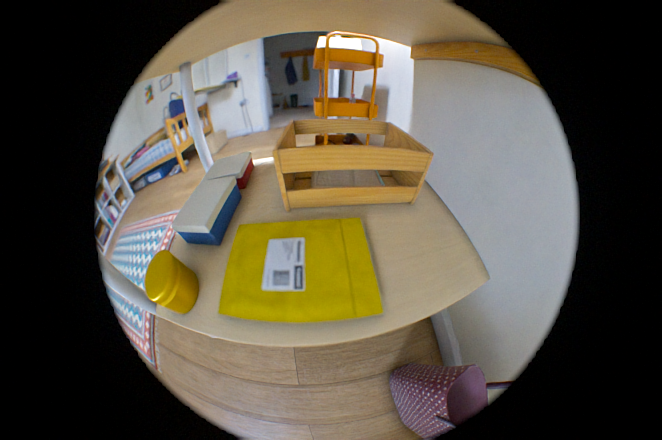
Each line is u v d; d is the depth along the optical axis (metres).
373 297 0.220
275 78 2.957
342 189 0.337
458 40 0.120
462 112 0.269
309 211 0.371
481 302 0.252
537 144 0.088
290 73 2.846
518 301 0.135
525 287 0.127
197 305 0.186
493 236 0.244
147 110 0.736
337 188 0.336
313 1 0.090
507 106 0.127
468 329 0.268
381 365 0.343
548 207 0.088
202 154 0.442
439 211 0.391
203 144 0.425
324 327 0.201
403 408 0.168
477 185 0.286
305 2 0.090
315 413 0.203
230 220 0.337
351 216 0.365
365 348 0.392
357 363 0.354
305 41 2.269
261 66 1.224
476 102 0.210
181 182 1.053
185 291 0.168
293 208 0.373
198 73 0.908
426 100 0.391
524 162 0.136
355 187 0.341
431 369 0.207
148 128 0.982
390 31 0.220
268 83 2.038
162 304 0.117
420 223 0.357
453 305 0.360
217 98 1.342
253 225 0.310
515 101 0.099
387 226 0.348
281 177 0.295
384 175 0.484
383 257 0.293
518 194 0.167
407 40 0.255
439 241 0.319
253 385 0.250
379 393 0.263
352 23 0.204
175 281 0.150
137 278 0.337
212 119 1.540
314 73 3.071
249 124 1.801
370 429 0.139
